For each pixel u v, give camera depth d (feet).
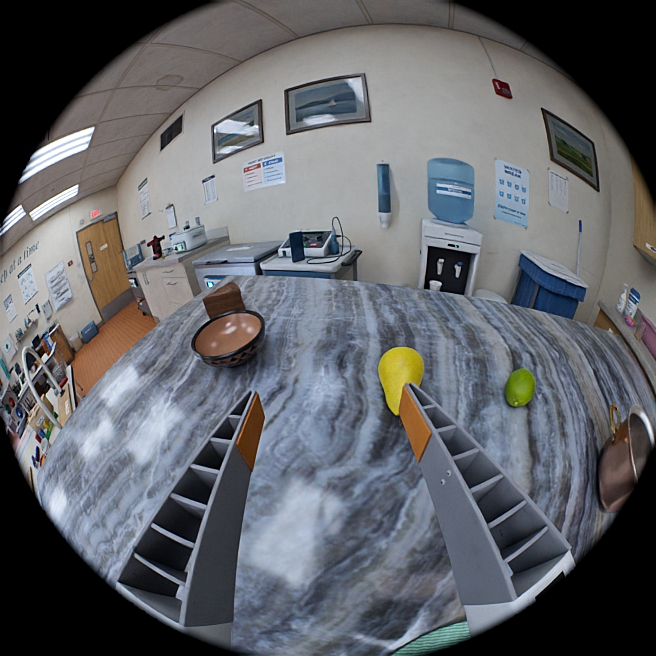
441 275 3.583
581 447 0.346
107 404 0.813
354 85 2.424
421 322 1.457
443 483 0.174
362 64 1.942
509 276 3.703
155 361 1.237
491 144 2.269
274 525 0.481
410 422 0.298
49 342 2.059
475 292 3.869
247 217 5.332
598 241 1.664
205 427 0.833
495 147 2.264
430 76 1.704
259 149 4.036
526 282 3.055
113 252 8.354
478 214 3.350
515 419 0.698
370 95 2.544
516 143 1.905
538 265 2.410
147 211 6.623
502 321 1.381
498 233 3.349
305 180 4.282
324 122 3.242
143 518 0.319
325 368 1.161
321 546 0.416
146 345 1.415
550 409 0.649
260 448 0.767
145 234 7.579
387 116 2.800
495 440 0.650
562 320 1.280
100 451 0.497
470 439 0.199
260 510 0.529
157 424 0.795
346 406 0.945
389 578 0.272
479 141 2.367
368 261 4.943
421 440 0.251
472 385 0.941
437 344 1.247
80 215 4.476
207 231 6.003
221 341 1.265
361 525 0.482
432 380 1.017
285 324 1.548
